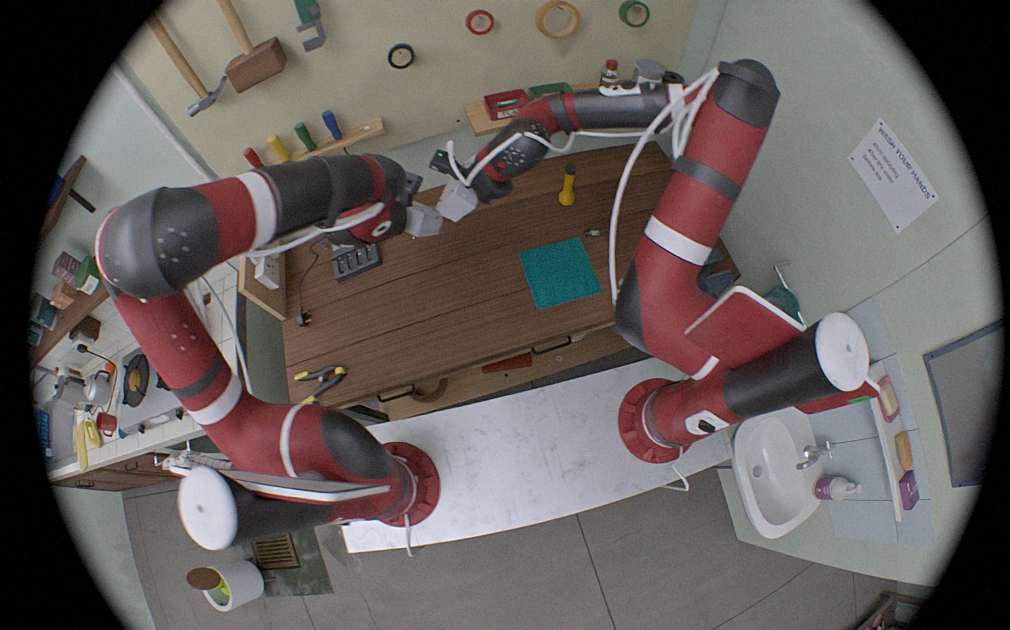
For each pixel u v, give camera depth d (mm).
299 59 544
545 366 1603
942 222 353
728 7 629
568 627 1408
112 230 181
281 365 1258
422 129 870
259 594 1308
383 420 1468
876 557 605
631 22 648
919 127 322
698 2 617
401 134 861
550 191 1097
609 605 1438
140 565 1375
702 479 1618
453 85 768
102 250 196
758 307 341
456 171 660
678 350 541
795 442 905
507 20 628
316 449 479
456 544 1560
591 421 852
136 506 1527
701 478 1620
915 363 500
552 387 880
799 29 476
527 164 619
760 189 888
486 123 803
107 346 992
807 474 869
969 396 337
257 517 275
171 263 225
